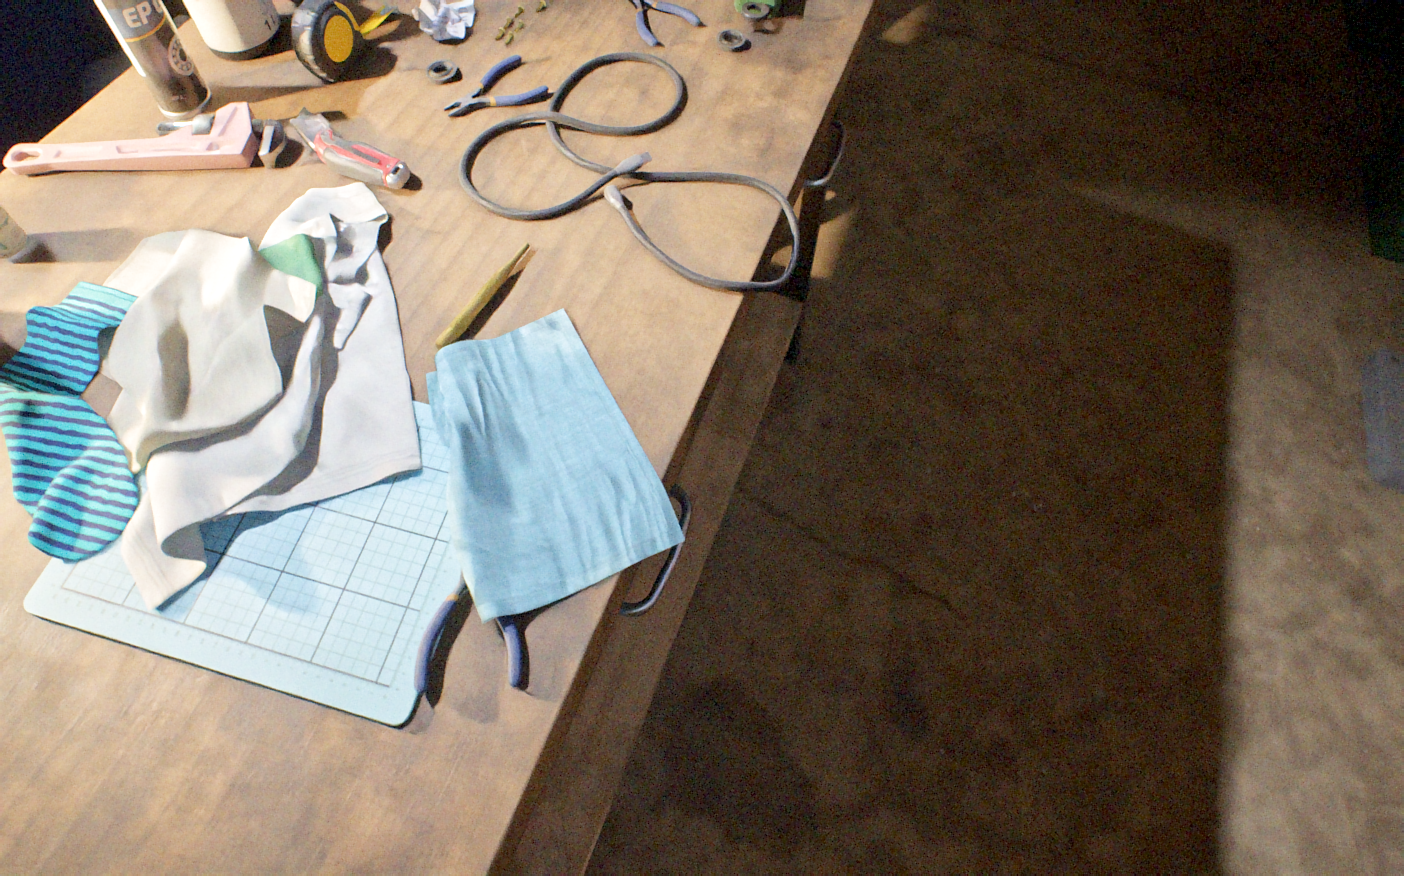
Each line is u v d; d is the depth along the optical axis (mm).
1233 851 1289
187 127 750
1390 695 1427
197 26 821
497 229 721
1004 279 1932
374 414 607
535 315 670
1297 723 1398
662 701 1398
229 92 816
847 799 1320
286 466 581
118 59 1809
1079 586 1524
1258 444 1701
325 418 597
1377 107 2321
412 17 890
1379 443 1664
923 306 1881
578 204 735
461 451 561
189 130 749
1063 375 1786
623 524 570
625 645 1253
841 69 856
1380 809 1327
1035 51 2426
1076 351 1822
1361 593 1528
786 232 1997
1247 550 1571
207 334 626
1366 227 2057
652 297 683
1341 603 1517
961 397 1748
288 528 560
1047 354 1816
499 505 564
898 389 1755
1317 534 1592
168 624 522
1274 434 1716
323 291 662
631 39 876
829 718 1388
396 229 718
